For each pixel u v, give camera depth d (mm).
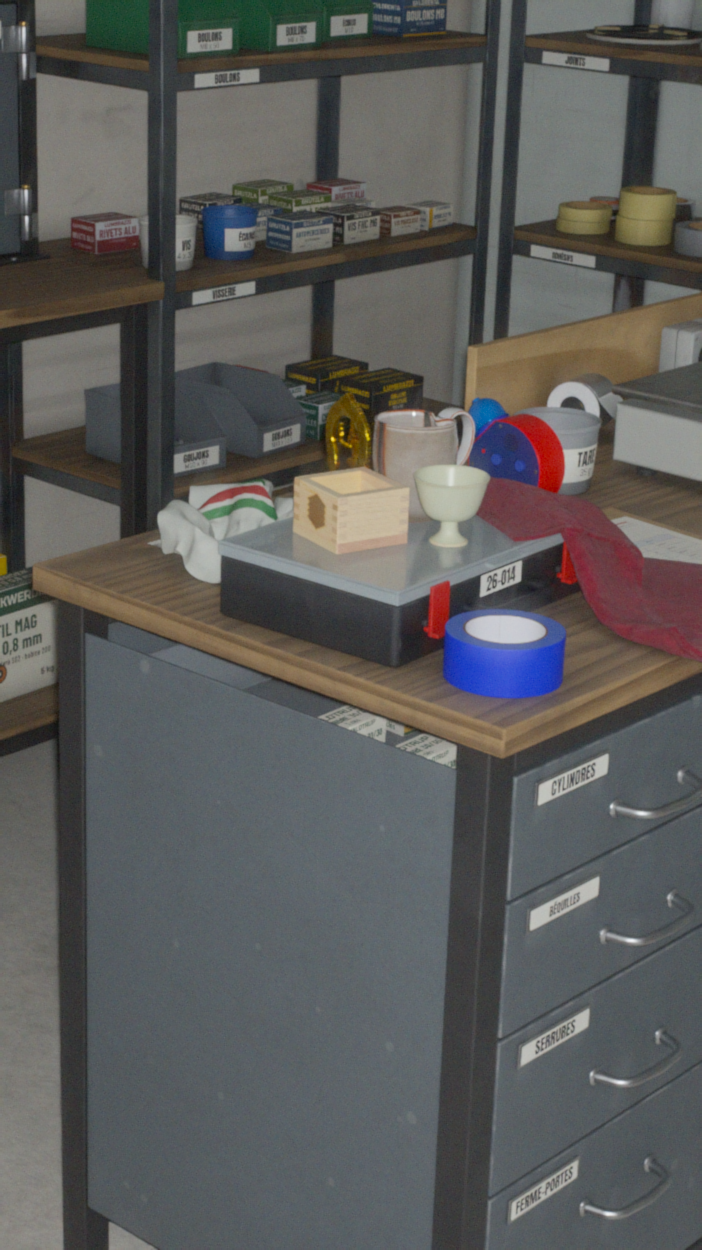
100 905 2621
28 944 3661
